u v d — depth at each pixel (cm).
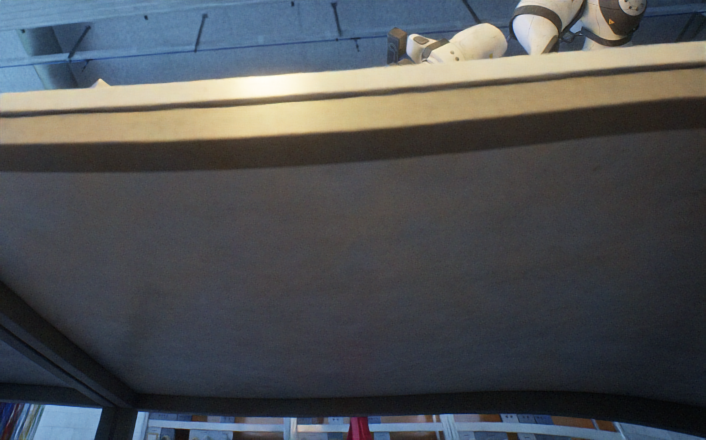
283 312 55.6
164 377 81.7
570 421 251.1
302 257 45.6
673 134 32.7
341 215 40.4
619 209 39.7
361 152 29.7
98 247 46.8
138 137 30.4
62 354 67.2
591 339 62.9
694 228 41.4
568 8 82.9
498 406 81.5
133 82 822.5
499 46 79.1
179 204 40.3
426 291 51.1
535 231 42.3
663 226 41.5
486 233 42.4
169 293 53.4
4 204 42.9
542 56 30.9
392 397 85.9
